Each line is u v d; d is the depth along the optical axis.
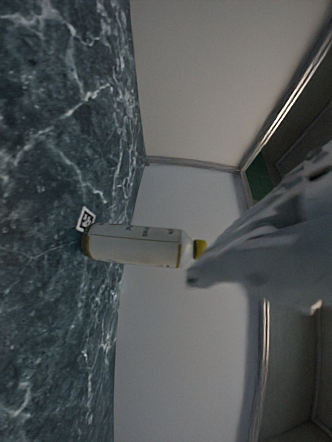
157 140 0.544
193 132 0.495
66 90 0.103
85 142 0.172
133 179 0.475
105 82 0.171
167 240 0.200
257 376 0.291
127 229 0.208
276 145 1.342
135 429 0.196
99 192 0.246
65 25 0.054
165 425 0.212
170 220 0.525
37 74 0.062
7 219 0.075
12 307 0.072
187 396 0.268
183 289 0.425
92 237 0.191
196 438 0.188
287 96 0.278
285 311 0.849
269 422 0.421
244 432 0.190
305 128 1.016
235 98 0.339
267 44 0.170
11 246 0.079
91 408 0.138
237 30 0.158
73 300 0.169
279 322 0.811
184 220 0.530
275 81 0.254
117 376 0.282
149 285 0.422
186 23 0.160
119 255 0.194
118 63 0.184
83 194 0.194
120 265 0.403
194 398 0.265
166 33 0.184
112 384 0.258
